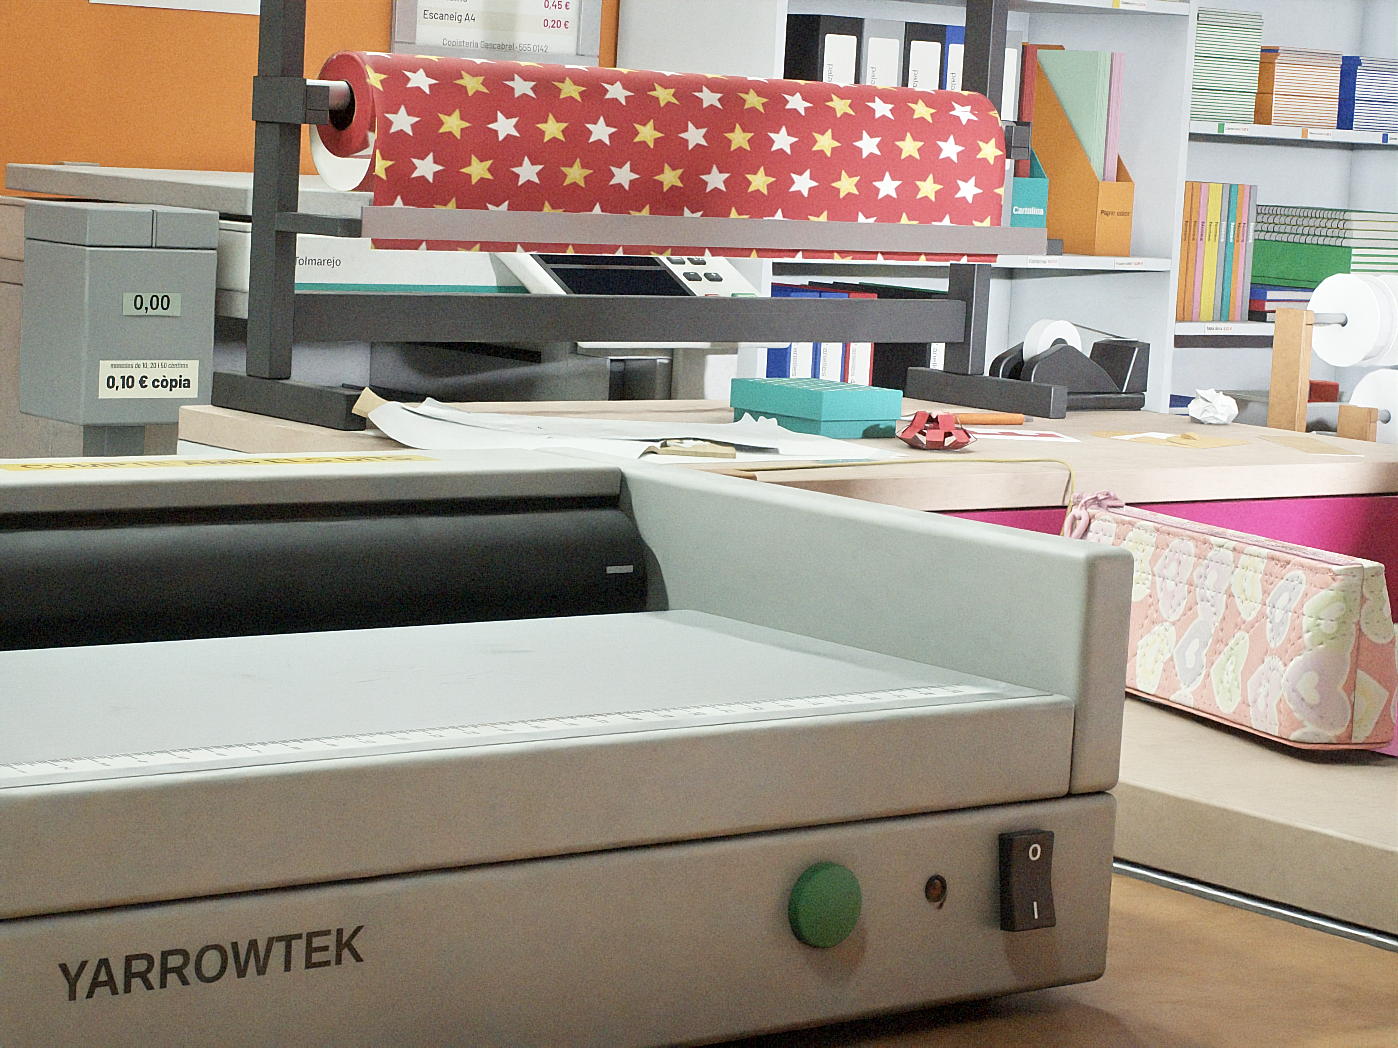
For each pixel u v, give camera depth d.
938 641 0.971
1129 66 5.157
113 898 0.745
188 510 1.005
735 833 0.858
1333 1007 0.962
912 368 3.307
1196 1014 0.946
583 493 1.072
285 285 2.752
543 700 0.874
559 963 0.826
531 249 2.828
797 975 0.876
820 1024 0.885
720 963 0.859
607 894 0.833
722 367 4.009
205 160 4.452
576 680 0.908
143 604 0.955
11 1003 0.732
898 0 5.106
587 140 2.847
